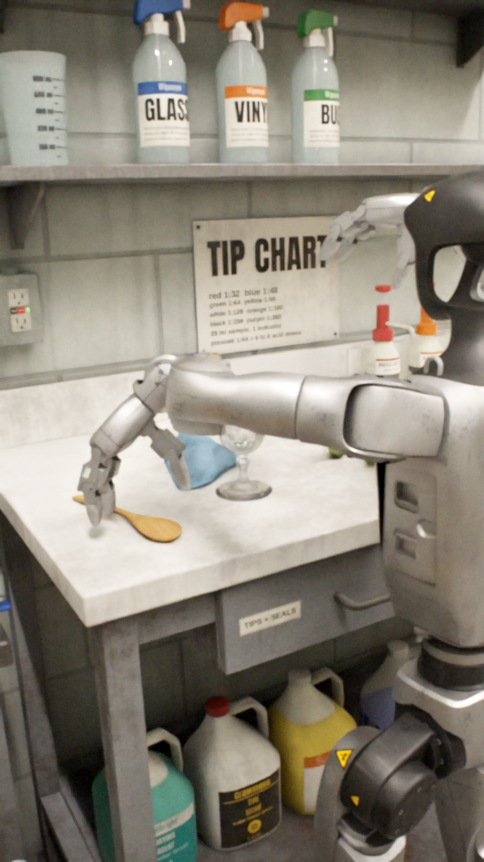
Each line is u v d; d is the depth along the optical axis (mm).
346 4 1515
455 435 727
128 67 1336
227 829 1336
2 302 1273
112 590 846
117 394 1440
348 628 1053
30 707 1445
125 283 1424
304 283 1611
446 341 1692
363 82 1575
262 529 986
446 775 873
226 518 1025
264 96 1289
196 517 1031
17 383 1368
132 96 1351
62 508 1077
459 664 864
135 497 1109
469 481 738
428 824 1405
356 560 1031
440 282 1799
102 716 939
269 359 1586
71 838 1399
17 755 1536
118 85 1335
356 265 1670
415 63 1627
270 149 1507
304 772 1402
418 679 892
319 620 1023
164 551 932
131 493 1125
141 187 1397
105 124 1340
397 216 1076
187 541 958
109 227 1386
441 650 872
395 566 824
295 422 739
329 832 900
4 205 1288
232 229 1501
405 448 720
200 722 1746
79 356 1413
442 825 1103
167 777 1285
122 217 1393
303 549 965
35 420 1374
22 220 1241
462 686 869
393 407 712
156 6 1191
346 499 1076
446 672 872
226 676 1753
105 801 1263
